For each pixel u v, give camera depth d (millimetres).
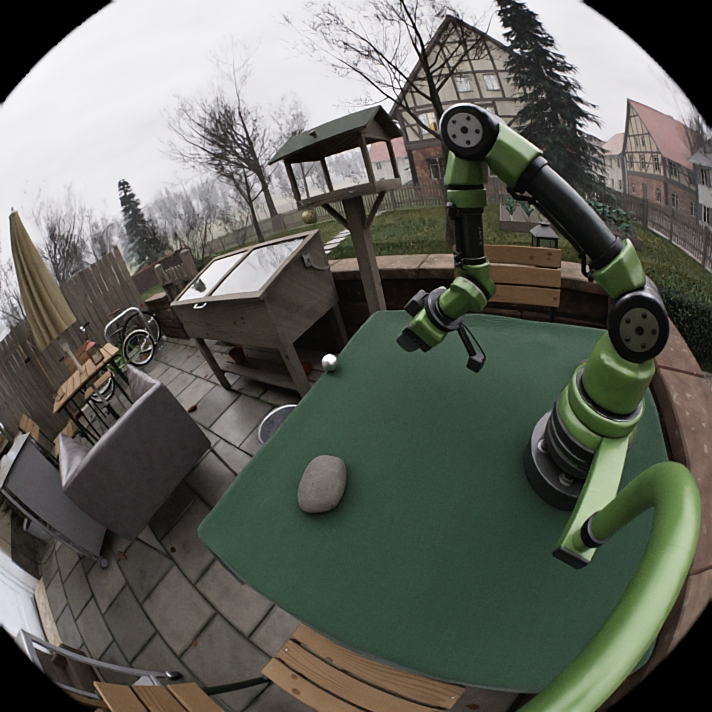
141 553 986
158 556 978
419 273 1231
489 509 322
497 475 361
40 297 1081
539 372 496
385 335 763
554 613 160
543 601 183
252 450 1516
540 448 322
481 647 166
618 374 178
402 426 496
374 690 257
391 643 201
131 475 822
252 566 325
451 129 187
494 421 443
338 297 1558
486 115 153
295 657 348
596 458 196
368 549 327
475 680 122
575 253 2812
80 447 843
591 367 220
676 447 240
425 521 340
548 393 446
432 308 376
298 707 365
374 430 505
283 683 285
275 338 1237
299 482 449
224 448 1577
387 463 440
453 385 543
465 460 401
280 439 536
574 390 246
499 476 358
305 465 477
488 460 387
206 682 416
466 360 593
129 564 915
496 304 1148
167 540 1065
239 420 1765
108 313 3055
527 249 773
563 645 112
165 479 971
